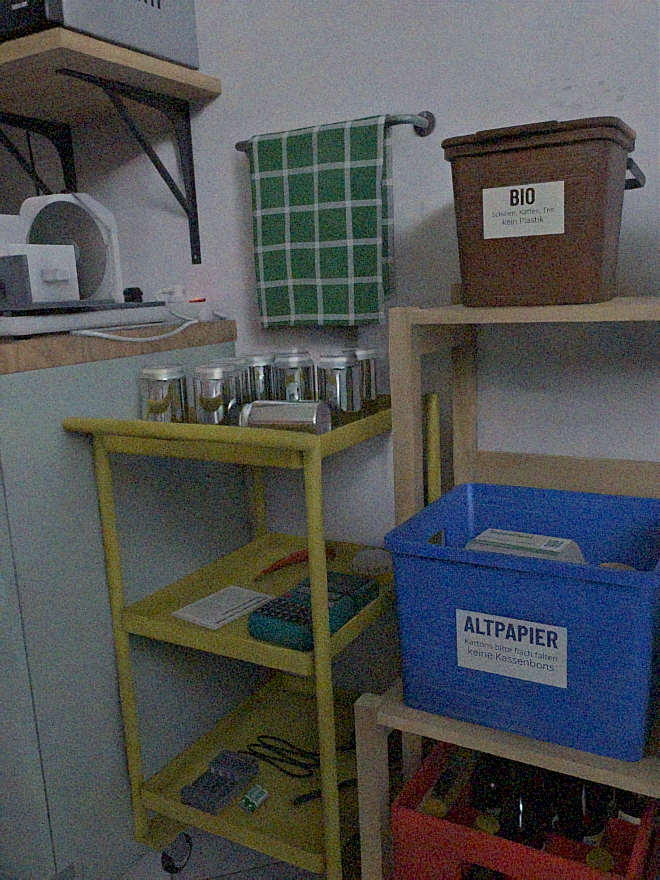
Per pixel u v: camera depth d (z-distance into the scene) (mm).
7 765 1157
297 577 1359
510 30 1145
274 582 1341
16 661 1096
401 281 1309
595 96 1106
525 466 1233
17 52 1140
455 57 1192
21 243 1253
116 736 1274
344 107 1298
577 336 1184
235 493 1518
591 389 1189
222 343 1454
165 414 1094
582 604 851
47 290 1174
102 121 1560
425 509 1069
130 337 1248
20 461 1080
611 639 844
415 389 1047
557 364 1207
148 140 1513
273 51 1342
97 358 1190
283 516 1531
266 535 1506
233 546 1522
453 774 1443
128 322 1306
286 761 1330
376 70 1258
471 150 960
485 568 899
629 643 835
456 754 1441
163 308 1376
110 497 1151
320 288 1302
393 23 1229
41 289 1164
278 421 1041
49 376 1114
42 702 1138
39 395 1101
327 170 1250
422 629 962
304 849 1084
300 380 1165
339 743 1381
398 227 1293
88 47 1139
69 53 1129
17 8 1130
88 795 1228
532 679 902
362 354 1218
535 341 1217
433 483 1302
